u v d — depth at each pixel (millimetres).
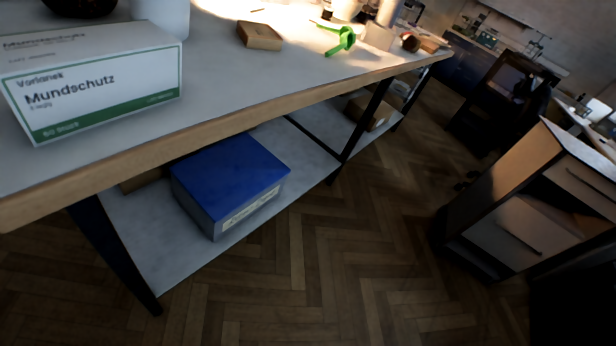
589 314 894
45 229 875
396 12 827
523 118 1414
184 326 808
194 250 825
